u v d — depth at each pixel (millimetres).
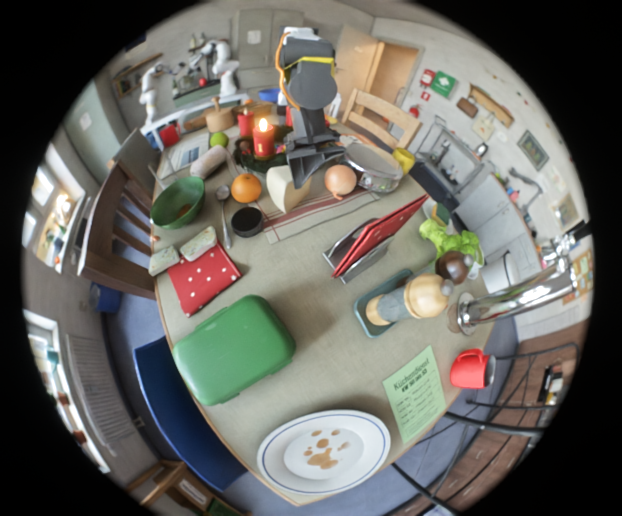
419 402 233
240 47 538
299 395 235
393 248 362
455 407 769
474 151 965
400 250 363
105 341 605
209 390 168
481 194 1094
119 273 179
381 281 328
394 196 437
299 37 73
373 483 485
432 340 290
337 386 246
